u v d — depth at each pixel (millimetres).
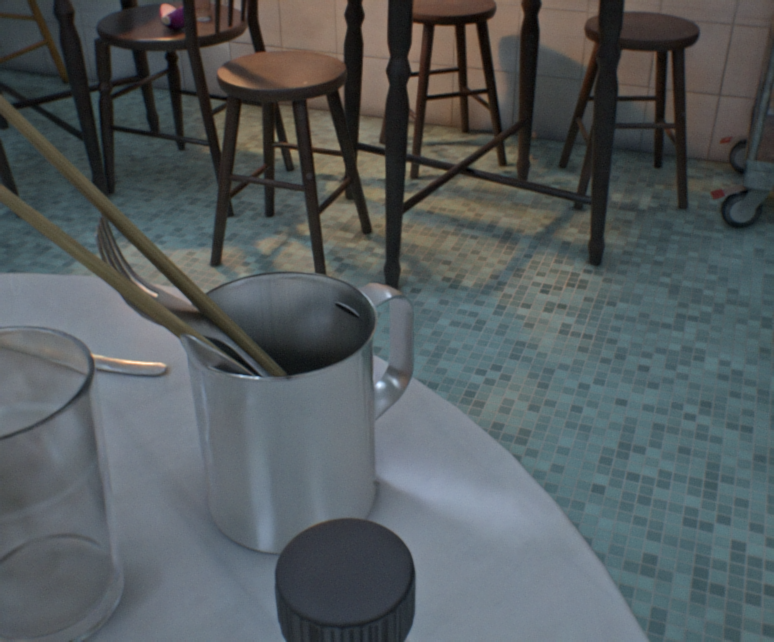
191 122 2996
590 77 2471
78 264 2178
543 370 1803
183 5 2150
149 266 2168
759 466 1561
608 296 2044
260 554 409
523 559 406
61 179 2605
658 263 2173
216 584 394
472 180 2590
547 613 381
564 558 406
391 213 1967
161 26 2335
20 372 366
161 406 501
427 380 1776
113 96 2418
